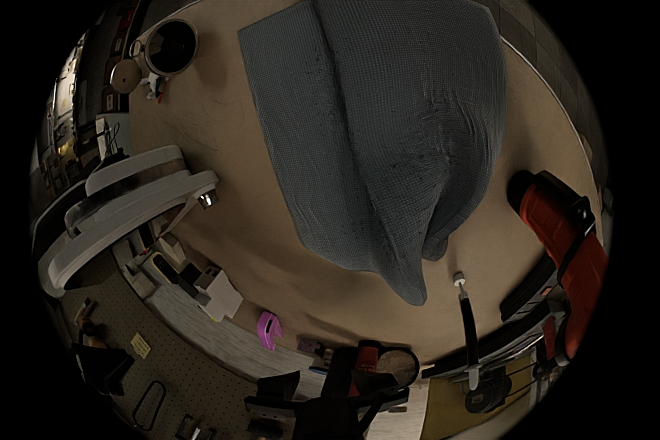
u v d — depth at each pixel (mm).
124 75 81
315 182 122
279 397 111
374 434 221
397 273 91
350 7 55
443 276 145
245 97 110
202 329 433
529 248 97
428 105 79
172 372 248
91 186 53
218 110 120
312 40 76
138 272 449
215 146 139
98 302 236
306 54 81
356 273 171
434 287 156
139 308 351
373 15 55
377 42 64
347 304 207
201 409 191
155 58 60
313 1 58
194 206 193
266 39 79
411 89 76
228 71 100
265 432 179
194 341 386
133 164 89
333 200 125
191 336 395
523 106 53
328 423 64
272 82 94
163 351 289
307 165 119
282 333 343
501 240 107
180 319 424
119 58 557
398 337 236
